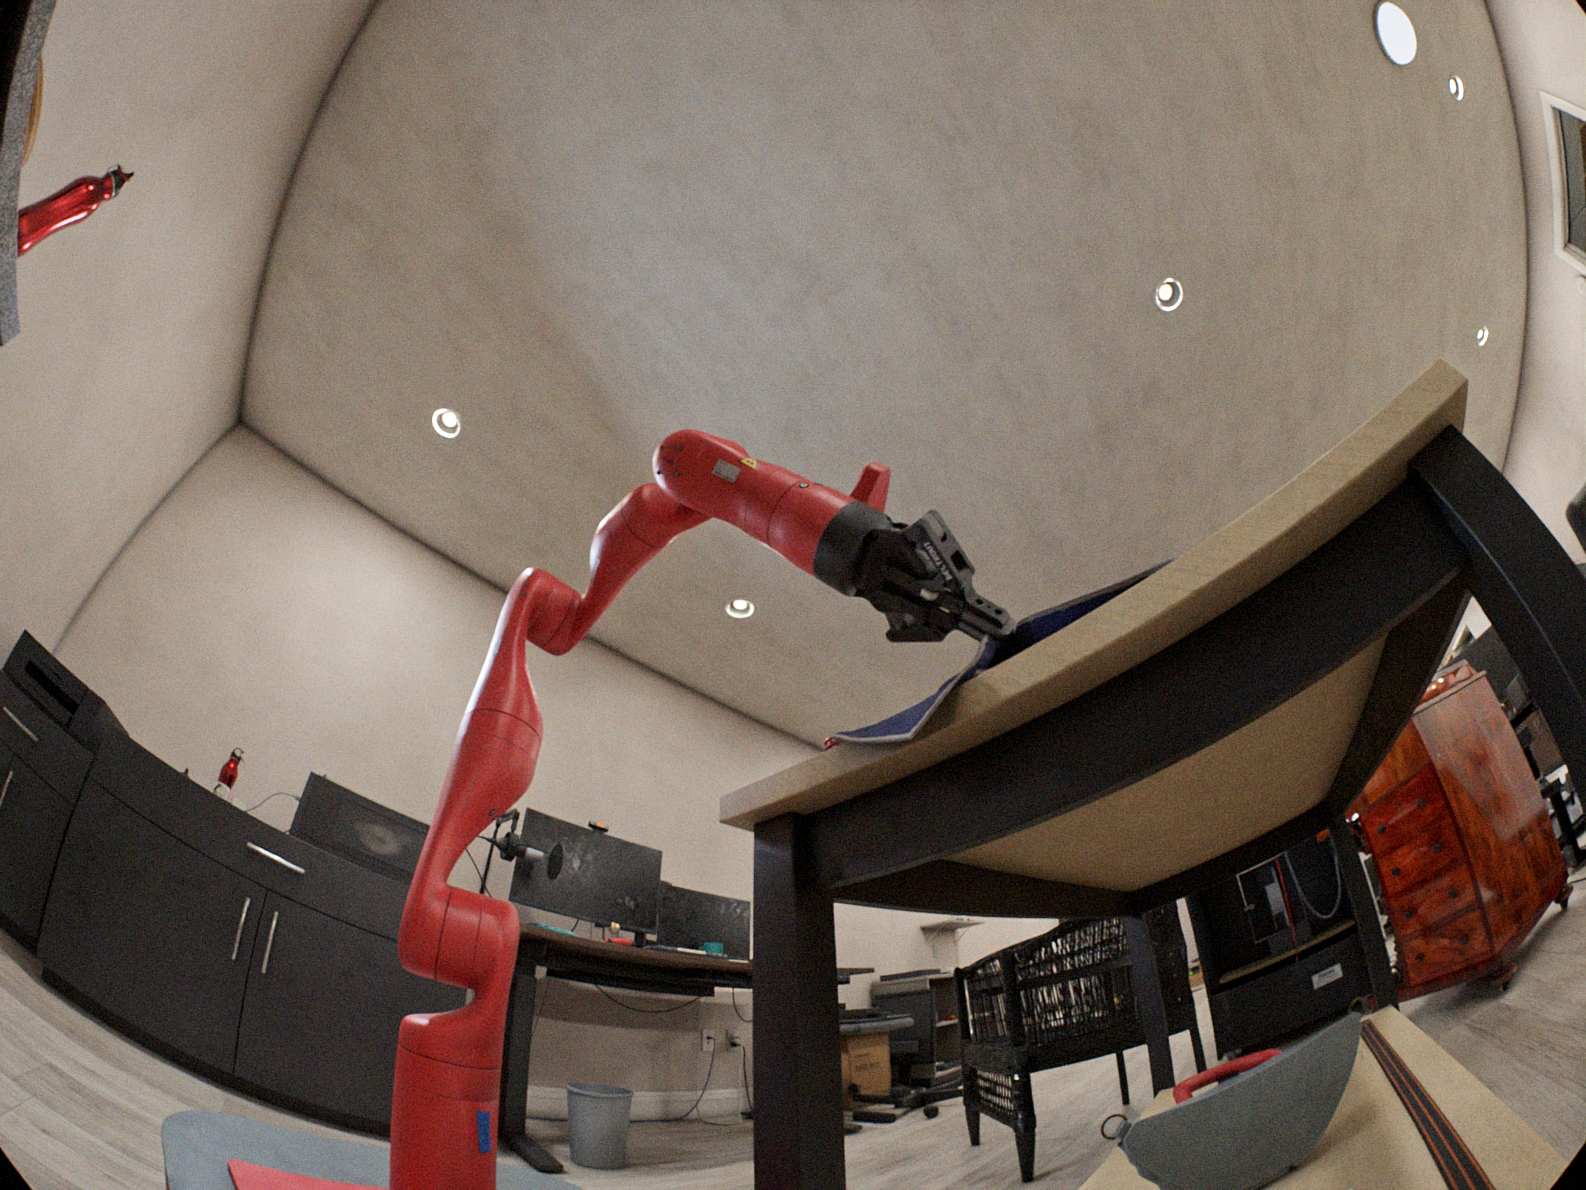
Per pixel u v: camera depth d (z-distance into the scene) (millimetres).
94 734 619
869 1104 1875
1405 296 1240
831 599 2659
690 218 1426
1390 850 721
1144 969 838
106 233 390
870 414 1947
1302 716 366
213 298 1032
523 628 590
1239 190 1183
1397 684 280
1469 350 1278
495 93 1050
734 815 408
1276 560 213
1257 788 515
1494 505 110
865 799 369
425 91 985
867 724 3551
